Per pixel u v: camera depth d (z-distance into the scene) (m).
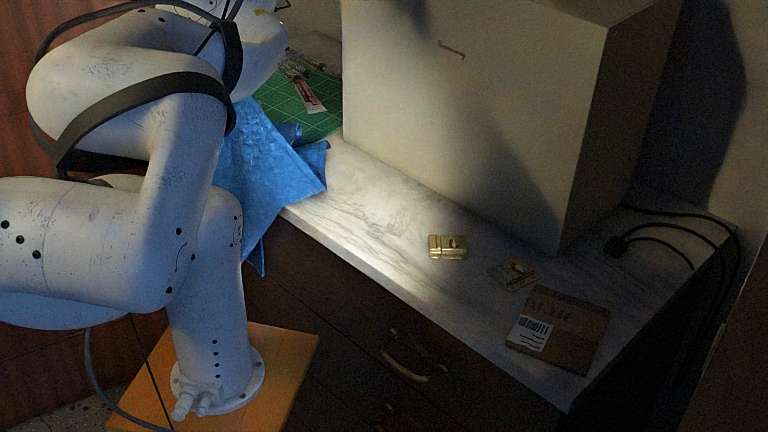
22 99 1.349
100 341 1.747
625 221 1.089
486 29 0.927
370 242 1.034
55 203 0.491
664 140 1.134
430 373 0.987
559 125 0.912
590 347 0.883
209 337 0.871
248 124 1.095
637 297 0.961
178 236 0.505
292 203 1.100
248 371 0.959
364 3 1.062
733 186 1.085
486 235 1.053
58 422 1.772
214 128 0.542
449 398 1.022
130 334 1.784
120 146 0.534
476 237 1.049
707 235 1.068
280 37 0.756
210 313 0.848
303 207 1.093
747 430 0.510
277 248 1.193
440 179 1.114
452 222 1.075
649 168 1.174
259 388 0.968
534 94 0.919
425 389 1.057
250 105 1.088
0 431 1.746
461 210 1.099
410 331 1.018
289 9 1.660
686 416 0.545
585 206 1.012
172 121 0.505
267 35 0.757
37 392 1.732
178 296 0.832
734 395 0.505
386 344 1.028
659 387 1.305
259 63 0.715
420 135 1.102
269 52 0.726
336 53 1.508
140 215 0.483
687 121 1.093
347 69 1.154
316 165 1.172
